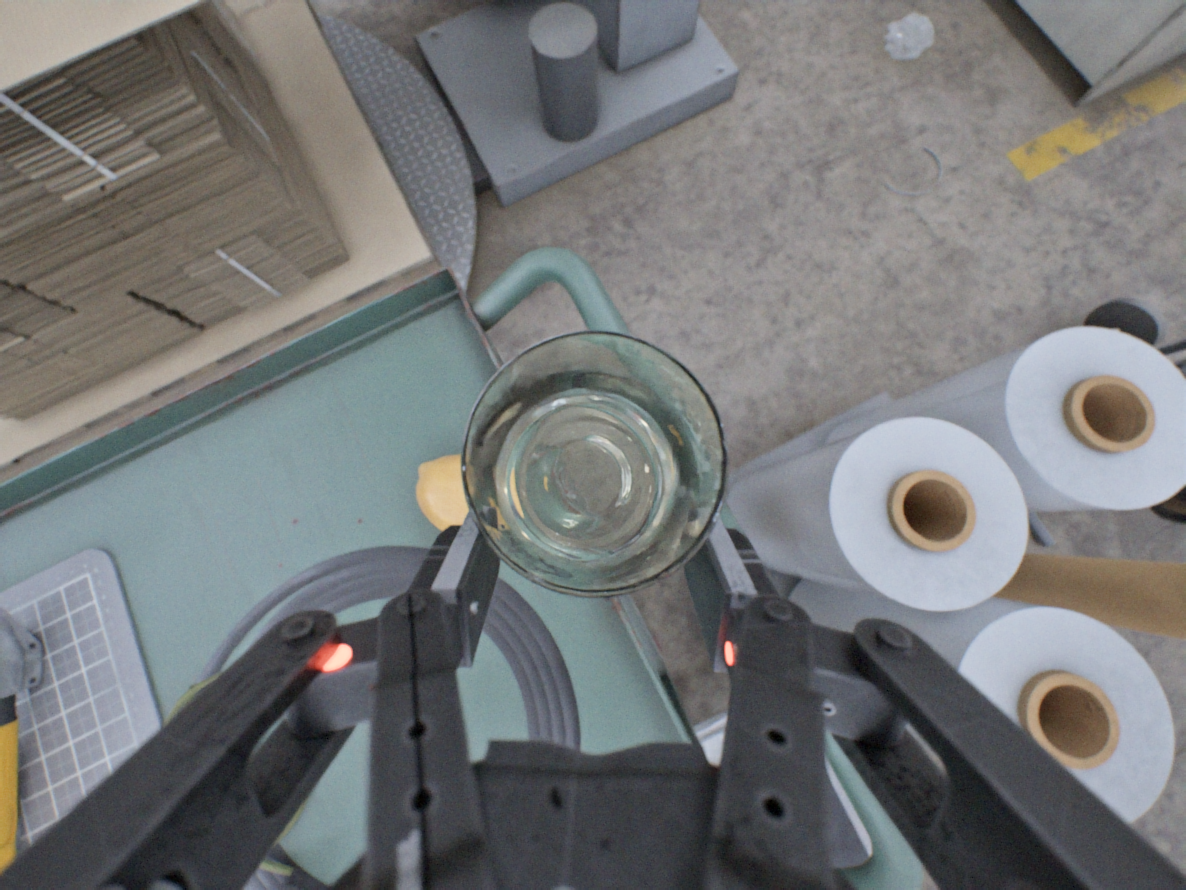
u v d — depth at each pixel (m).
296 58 1.231
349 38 1.417
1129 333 1.129
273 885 0.362
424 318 0.446
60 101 0.621
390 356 0.440
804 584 1.011
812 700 0.065
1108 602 0.654
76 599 0.408
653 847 0.054
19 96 0.601
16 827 0.371
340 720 0.085
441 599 0.091
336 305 1.100
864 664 0.081
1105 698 0.513
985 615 0.564
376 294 1.136
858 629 0.085
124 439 0.418
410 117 1.354
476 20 1.393
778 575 1.056
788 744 0.059
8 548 0.422
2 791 0.358
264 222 0.913
